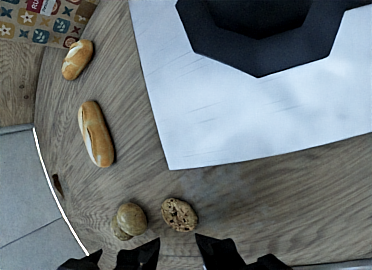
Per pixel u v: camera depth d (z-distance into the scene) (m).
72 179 0.526
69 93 0.402
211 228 0.218
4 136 0.760
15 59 0.490
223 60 0.146
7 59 0.450
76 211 0.634
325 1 0.077
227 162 0.173
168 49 0.185
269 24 0.095
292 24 0.096
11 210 0.600
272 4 0.070
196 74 0.173
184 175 0.225
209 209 0.214
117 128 0.287
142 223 0.260
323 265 0.122
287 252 0.157
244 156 0.162
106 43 0.272
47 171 0.935
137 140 0.262
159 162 0.245
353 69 0.086
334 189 0.121
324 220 0.128
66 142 0.480
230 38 0.137
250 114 0.151
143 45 0.204
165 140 0.212
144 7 0.192
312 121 0.119
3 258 0.397
